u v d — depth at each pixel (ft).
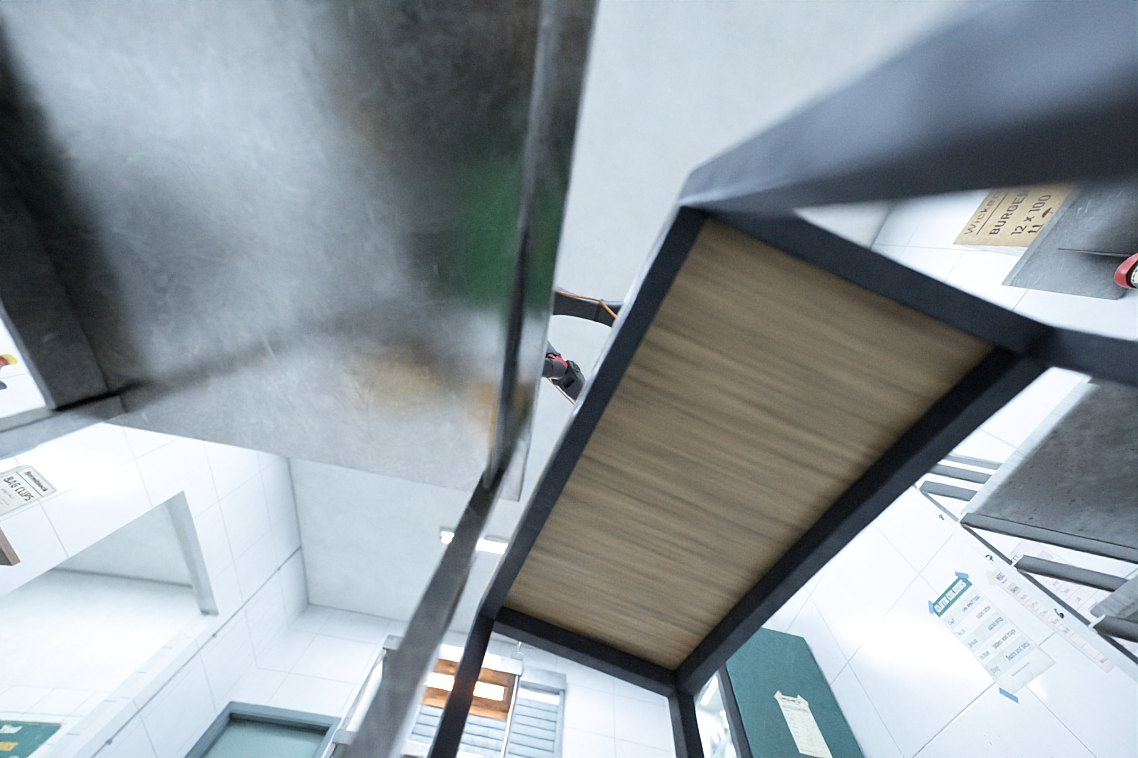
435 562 12.776
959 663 4.961
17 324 1.797
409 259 1.694
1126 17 0.236
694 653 2.488
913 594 5.605
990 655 4.684
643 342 1.704
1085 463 2.969
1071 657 4.110
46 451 6.463
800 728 6.011
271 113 1.520
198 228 1.729
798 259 1.490
